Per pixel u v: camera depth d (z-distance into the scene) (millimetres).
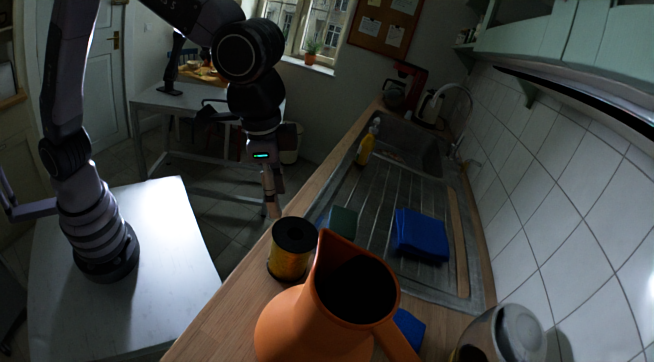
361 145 826
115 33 1421
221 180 1933
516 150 659
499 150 786
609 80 103
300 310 203
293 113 2365
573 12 133
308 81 2163
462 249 604
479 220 745
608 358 101
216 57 201
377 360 327
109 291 429
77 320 327
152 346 376
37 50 835
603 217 240
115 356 317
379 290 221
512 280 445
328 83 2104
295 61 2197
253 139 263
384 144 1493
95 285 421
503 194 658
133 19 1500
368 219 633
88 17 205
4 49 565
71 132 303
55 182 315
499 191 691
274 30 213
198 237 664
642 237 135
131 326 389
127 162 1765
